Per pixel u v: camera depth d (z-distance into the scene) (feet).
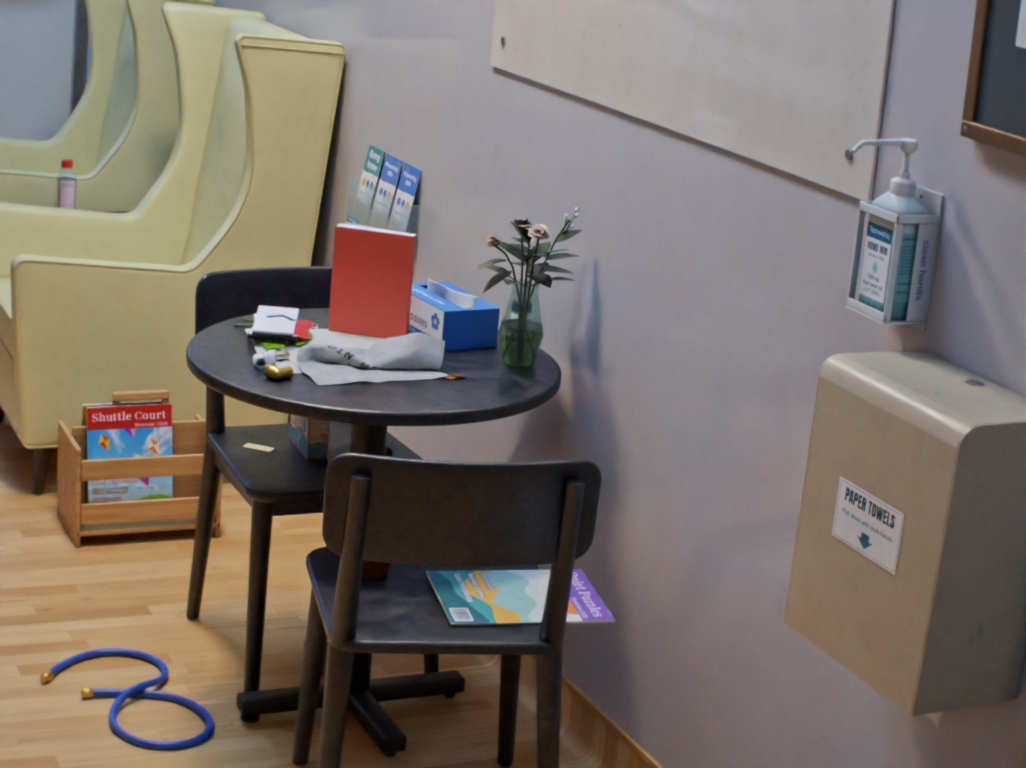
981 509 7.708
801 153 9.507
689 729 10.816
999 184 8.140
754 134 9.898
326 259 16.083
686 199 10.617
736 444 10.245
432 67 13.837
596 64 11.467
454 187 13.557
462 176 13.421
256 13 17.190
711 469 10.495
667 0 10.651
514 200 12.659
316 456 12.651
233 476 12.283
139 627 13.255
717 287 10.357
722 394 10.357
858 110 9.038
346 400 10.746
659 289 10.941
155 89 18.761
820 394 8.453
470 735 12.131
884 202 8.579
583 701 11.997
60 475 14.941
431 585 10.745
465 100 13.321
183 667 12.704
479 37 13.062
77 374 15.256
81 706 11.983
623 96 11.177
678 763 10.945
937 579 7.718
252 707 11.960
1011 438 7.664
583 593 10.732
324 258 16.128
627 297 11.294
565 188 11.971
